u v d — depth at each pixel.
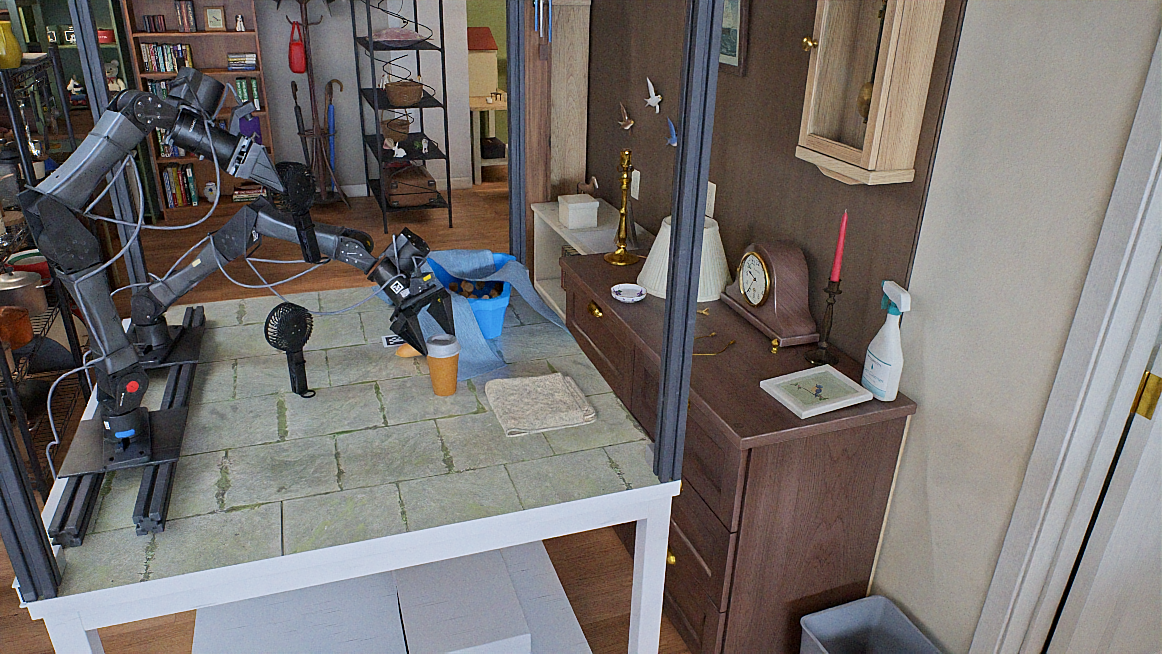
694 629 2.127
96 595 1.166
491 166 7.438
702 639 2.088
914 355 1.886
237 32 5.400
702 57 1.134
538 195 3.514
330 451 1.508
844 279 2.083
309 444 1.528
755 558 1.900
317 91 5.997
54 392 3.065
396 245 1.634
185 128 1.352
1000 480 1.690
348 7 5.839
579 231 3.140
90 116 4.615
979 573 1.778
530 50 3.245
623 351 2.345
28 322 2.791
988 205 1.629
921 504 1.926
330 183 6.304
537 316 2.102
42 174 3.454
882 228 1.924
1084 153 1.416
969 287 1.703
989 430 1.701
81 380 3.317
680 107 1.192
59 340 3.351
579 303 2.657
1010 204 1.578
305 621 2.013
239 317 2.049
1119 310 1.400
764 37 2.277
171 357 1.739
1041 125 1.490
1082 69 1.398
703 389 1.902
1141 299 1.411
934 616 1.931
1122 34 1.322
